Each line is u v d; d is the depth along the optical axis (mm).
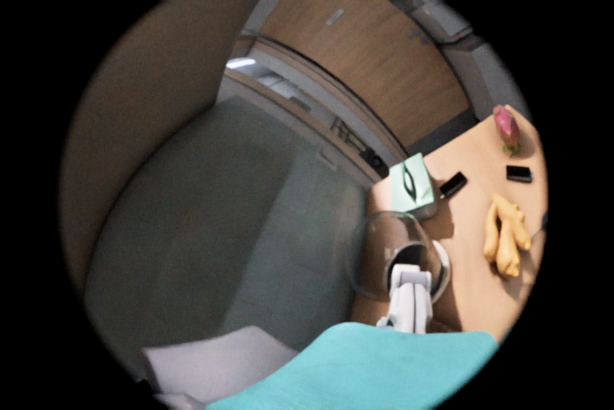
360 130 1352
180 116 211
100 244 80
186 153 234
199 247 200
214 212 235
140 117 111
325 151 456
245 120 344
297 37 746
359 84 980
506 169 91
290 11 524
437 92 704
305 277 281
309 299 266
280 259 270
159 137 186
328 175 434
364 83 956
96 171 61
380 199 438
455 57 298
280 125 406
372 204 459
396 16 331
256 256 248
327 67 936
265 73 3561
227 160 281
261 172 316
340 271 333
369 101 1074
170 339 102
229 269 214
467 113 646
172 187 202
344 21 537
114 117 60
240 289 210
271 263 258
